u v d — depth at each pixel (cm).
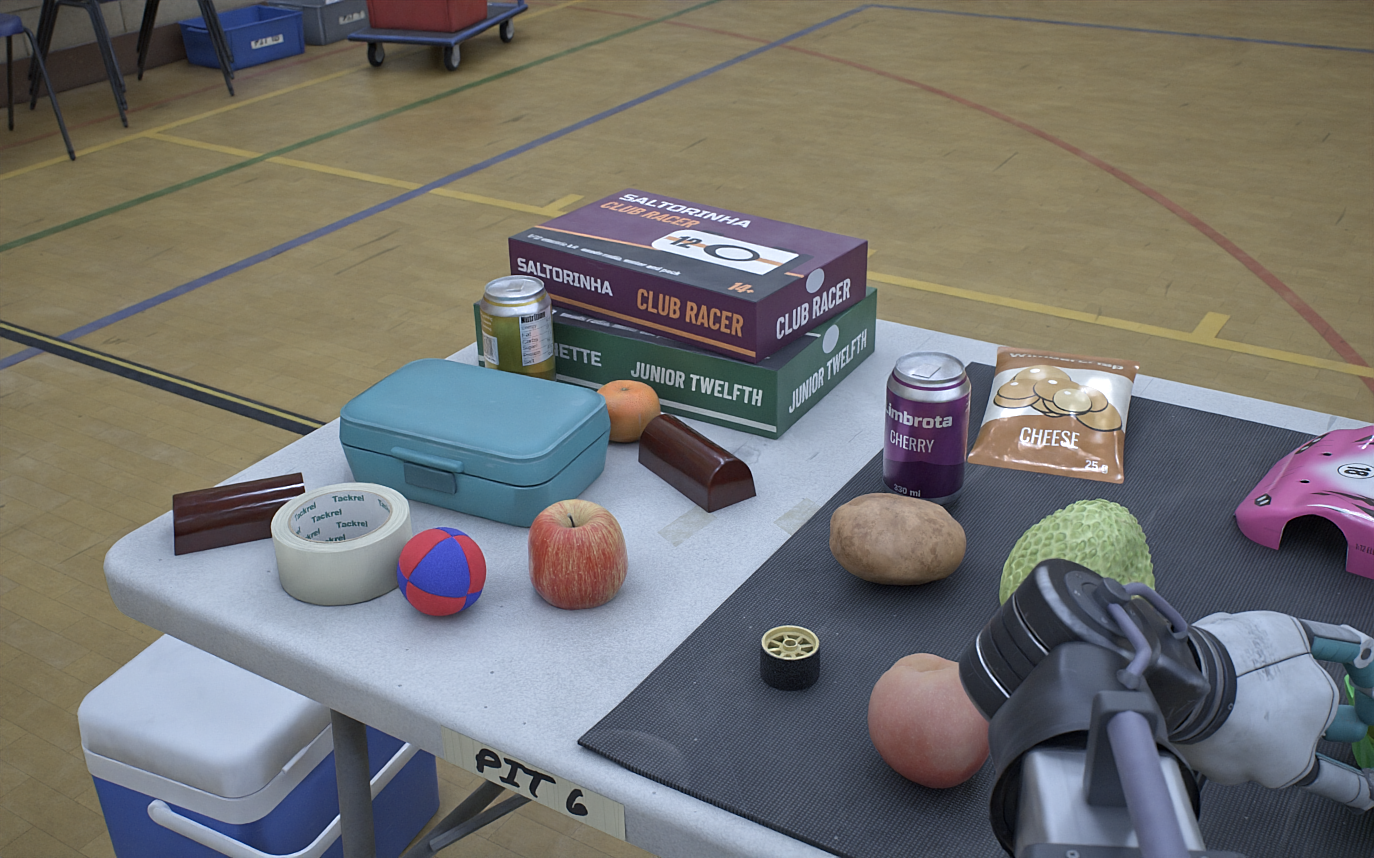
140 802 164.6
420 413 121.3
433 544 105.2
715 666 100.6
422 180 449.0
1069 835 53.8
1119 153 453.3
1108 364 133.9
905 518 105.6
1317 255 370.5
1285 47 572.2
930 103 512.6
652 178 444.1
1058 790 55.9
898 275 366.4
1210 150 453.4
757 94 530.6
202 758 156.3
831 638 103.1
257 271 382.0
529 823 193.4
